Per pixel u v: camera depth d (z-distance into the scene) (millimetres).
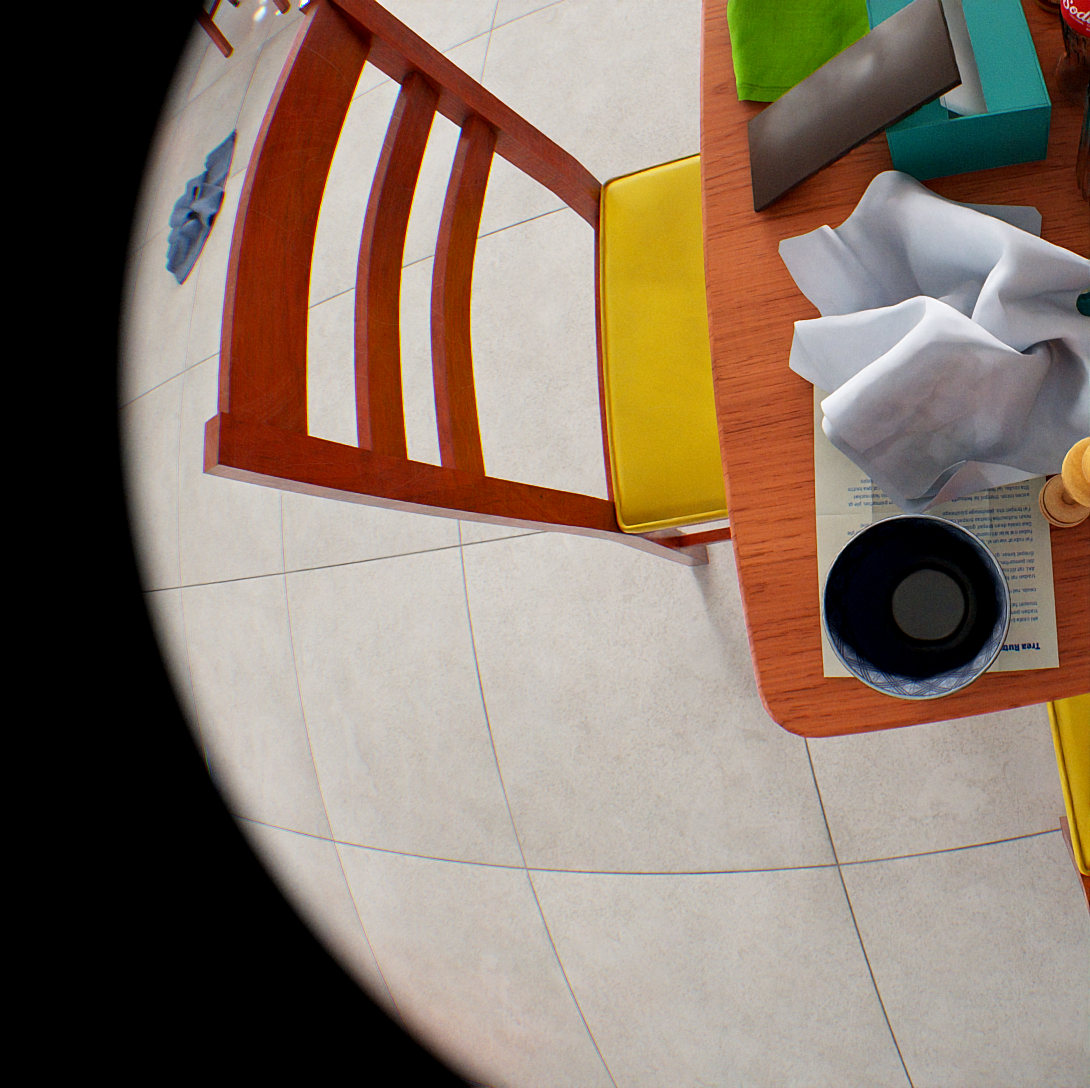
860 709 396
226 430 284
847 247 450
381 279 472
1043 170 477
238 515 1141
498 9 1467
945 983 966
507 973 922
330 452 374
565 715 1074
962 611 402
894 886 1014
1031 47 433
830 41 499
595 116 1364
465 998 890
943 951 983
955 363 364
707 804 1044
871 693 398
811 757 1070
